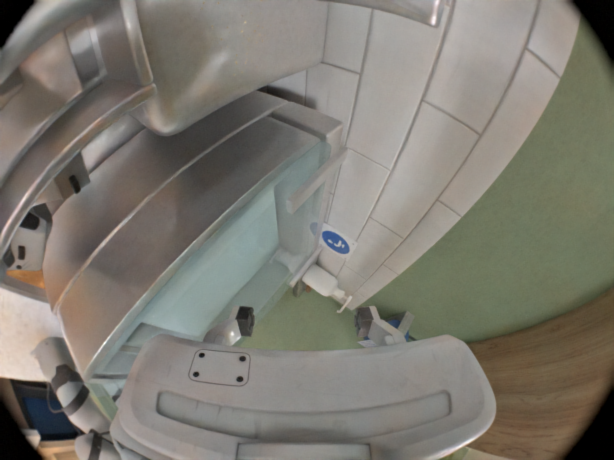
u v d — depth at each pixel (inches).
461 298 18.55
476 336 20.63
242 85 6.71
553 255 8.30
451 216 13.60
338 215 22.71
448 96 8.52
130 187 9.04
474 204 11.83
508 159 8.12
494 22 3.86
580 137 3.64
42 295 8.95
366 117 12.94
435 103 9.32
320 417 2.79
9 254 2.09
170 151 10.47
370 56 9.60
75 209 8.14
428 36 6.77
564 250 7.32
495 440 6.57
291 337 40.57
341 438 2.36
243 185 9.23
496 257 12.71
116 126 10.30
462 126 9.11
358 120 13.49
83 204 8.36
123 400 2.24
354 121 13.75
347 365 3.78
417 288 22.75
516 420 6.34
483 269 14.37
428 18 4.17
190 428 2.22
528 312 12.35
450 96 8.44
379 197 17.30
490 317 16.86
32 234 3.38
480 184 10.47
